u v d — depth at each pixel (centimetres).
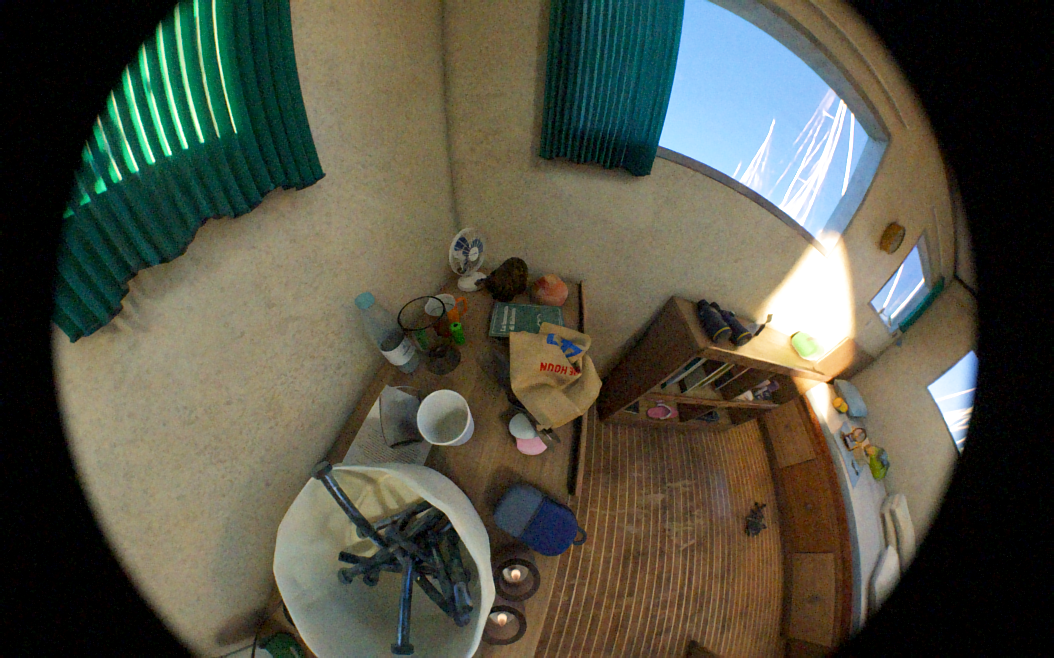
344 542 13.1
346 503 12.0
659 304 63.6
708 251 43.1
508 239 61.7
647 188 38.4
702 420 84.7
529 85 27.1
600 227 50.8
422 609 9.0
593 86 22.6
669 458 79.0
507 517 18.5
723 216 34.2
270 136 6.1
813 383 32.1
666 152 29.9
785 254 29.4
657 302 63.3
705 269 47.4
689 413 82.3
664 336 60.0
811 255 23.0
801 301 34.1
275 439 14.2
